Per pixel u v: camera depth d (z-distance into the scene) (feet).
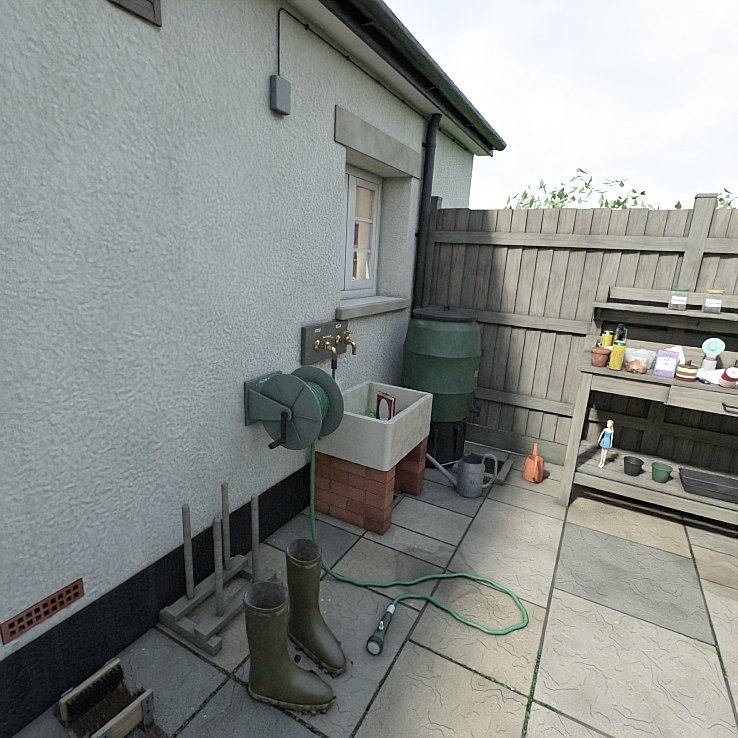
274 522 7.325
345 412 7.292
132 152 4.281
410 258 10.513
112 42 3.960
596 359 8.028
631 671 5.201
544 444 10.582
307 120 6.447
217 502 6.124
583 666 5.232
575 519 8.252
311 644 5.081
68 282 3.970
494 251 10.298
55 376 4.006
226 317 5.702
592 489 9.398
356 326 8.755
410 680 4.939
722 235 8.268
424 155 10.237
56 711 4.399
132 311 4.554
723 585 6.750
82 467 4.365
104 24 3.878
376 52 6.935
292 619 5.277
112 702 4.449
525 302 10.170
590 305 9.546
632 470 8.310
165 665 4.957
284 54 5.827
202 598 5.673
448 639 5.501
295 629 5.250
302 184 6.588
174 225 4.816
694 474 8.338
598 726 4.558
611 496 9.154
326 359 7.984
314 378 6.404
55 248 3.833
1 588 3.906
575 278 9.586
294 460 7.621
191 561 5.471
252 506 5.586
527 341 10.338
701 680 5.136
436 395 9.369
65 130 3.750
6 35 3.307
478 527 7.839
